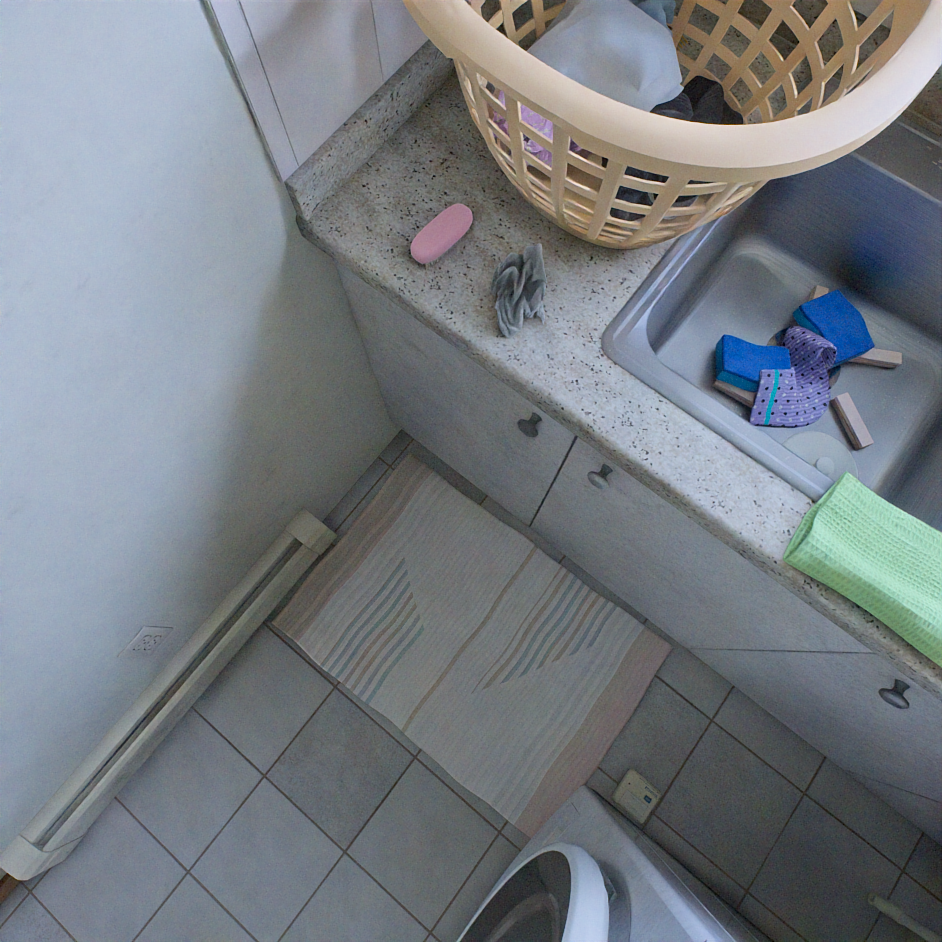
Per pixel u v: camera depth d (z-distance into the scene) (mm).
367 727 1466
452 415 1119
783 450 677
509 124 583
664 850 1373
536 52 705
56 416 654
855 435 868
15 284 527
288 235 782
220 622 1357
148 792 1433
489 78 487
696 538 815
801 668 954
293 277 845
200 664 1342
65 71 457
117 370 685
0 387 577
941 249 797
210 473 987
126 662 1163
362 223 761
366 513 1592
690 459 677
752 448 676
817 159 467
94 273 584
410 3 512
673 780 1430
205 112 575
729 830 1400
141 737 1305
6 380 578
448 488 1608
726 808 1412
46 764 1153
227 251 711
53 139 480
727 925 908
